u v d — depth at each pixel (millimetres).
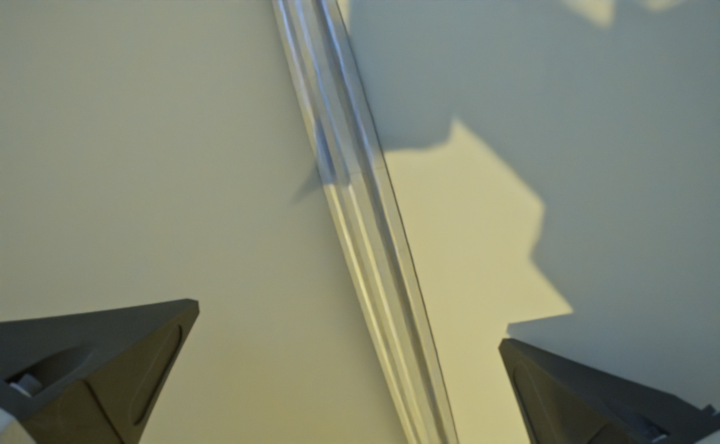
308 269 120
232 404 96
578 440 52
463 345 120
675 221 52
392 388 137
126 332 55
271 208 113
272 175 114
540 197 79
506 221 89
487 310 105
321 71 106
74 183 71
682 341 54
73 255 70
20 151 60
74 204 71
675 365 56
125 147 82
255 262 108
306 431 113
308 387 116
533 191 80
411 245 126
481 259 101
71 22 67
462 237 105
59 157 68
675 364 56
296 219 119
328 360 122
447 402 138
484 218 95
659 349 60
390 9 95
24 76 59
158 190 88
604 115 59
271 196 113
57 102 67
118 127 80
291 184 118
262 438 101
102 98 76
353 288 133
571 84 63
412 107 103
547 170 75
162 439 79
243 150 107
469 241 103
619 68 53
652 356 61
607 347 72
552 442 60
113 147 79
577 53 59
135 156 84
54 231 67
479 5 72
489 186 90
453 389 134
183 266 92
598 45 54
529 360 78
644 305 62
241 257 104
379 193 120
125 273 80
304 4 102
